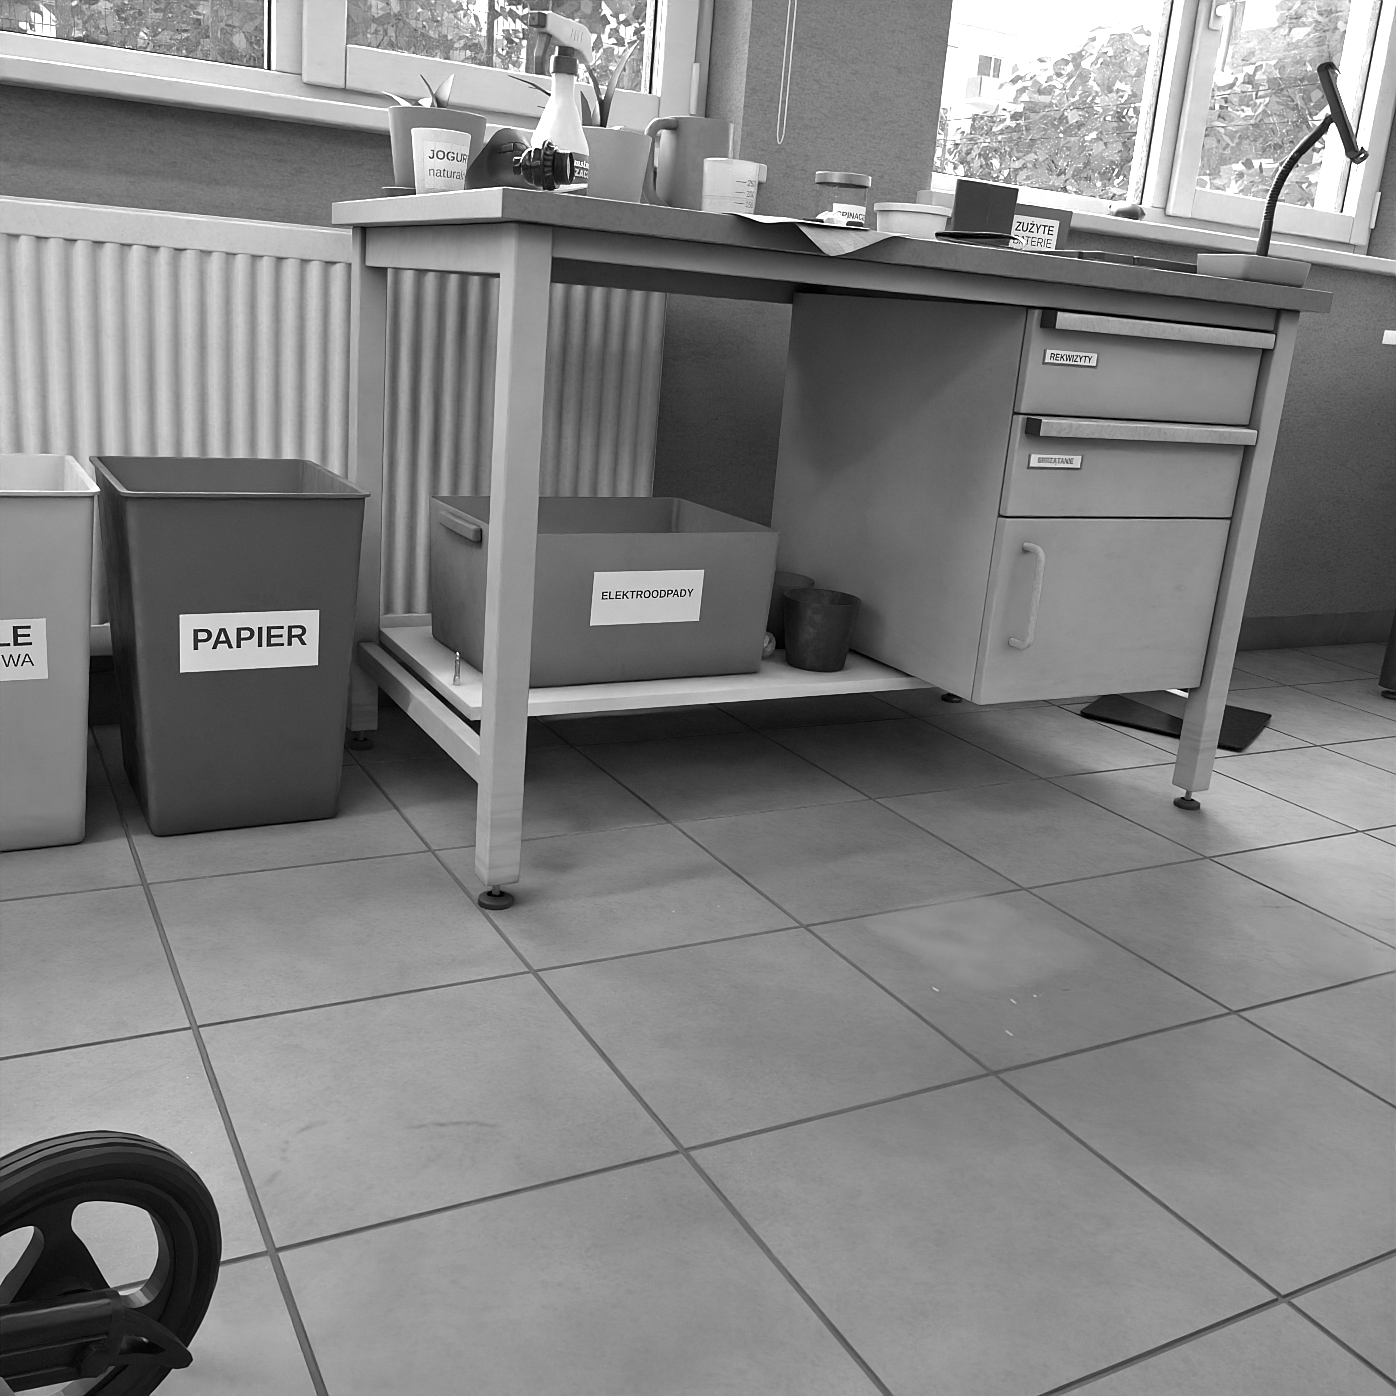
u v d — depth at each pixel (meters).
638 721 2.260
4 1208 0.706
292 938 1.422
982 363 1.766
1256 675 2.969
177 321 1.833
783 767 2.094
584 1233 1.012
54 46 1.864
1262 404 1.893
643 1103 1.188
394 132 1.702
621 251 1.391
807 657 1.933
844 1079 1.249
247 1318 0.900
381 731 2.098
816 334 2.092
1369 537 3.317
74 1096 1.122
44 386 1.778
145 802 1.661
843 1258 1.010
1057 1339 0.945
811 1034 1.322
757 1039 1.305
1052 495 1.770
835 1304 0.961
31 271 1.730
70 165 1.805
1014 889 1.710
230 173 1.900
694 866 1.695
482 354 2.046
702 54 2.308
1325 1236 1.081
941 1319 0.955
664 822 1.830
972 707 2.518
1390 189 3.159
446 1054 1.233
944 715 2.450
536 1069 1.222
